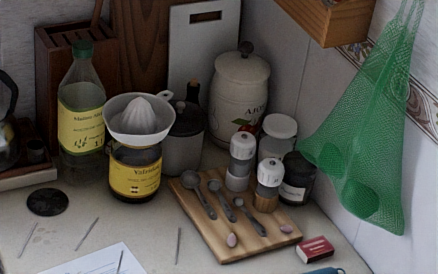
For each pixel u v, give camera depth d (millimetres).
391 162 1317
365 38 1336
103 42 1487
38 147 1524
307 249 1442
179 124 1522
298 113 1579
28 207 1465
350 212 1339
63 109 1441
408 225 1331
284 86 1608
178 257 1415
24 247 1392
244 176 1577
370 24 1322
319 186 1560
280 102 1634
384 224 1325
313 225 1519
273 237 1461
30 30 1514
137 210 1497
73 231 1435
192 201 1512
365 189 1344
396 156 1272
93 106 1432
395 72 1208
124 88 1629
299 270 1423
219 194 1520
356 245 1482
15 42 1515
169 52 1620
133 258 1399
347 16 1288
